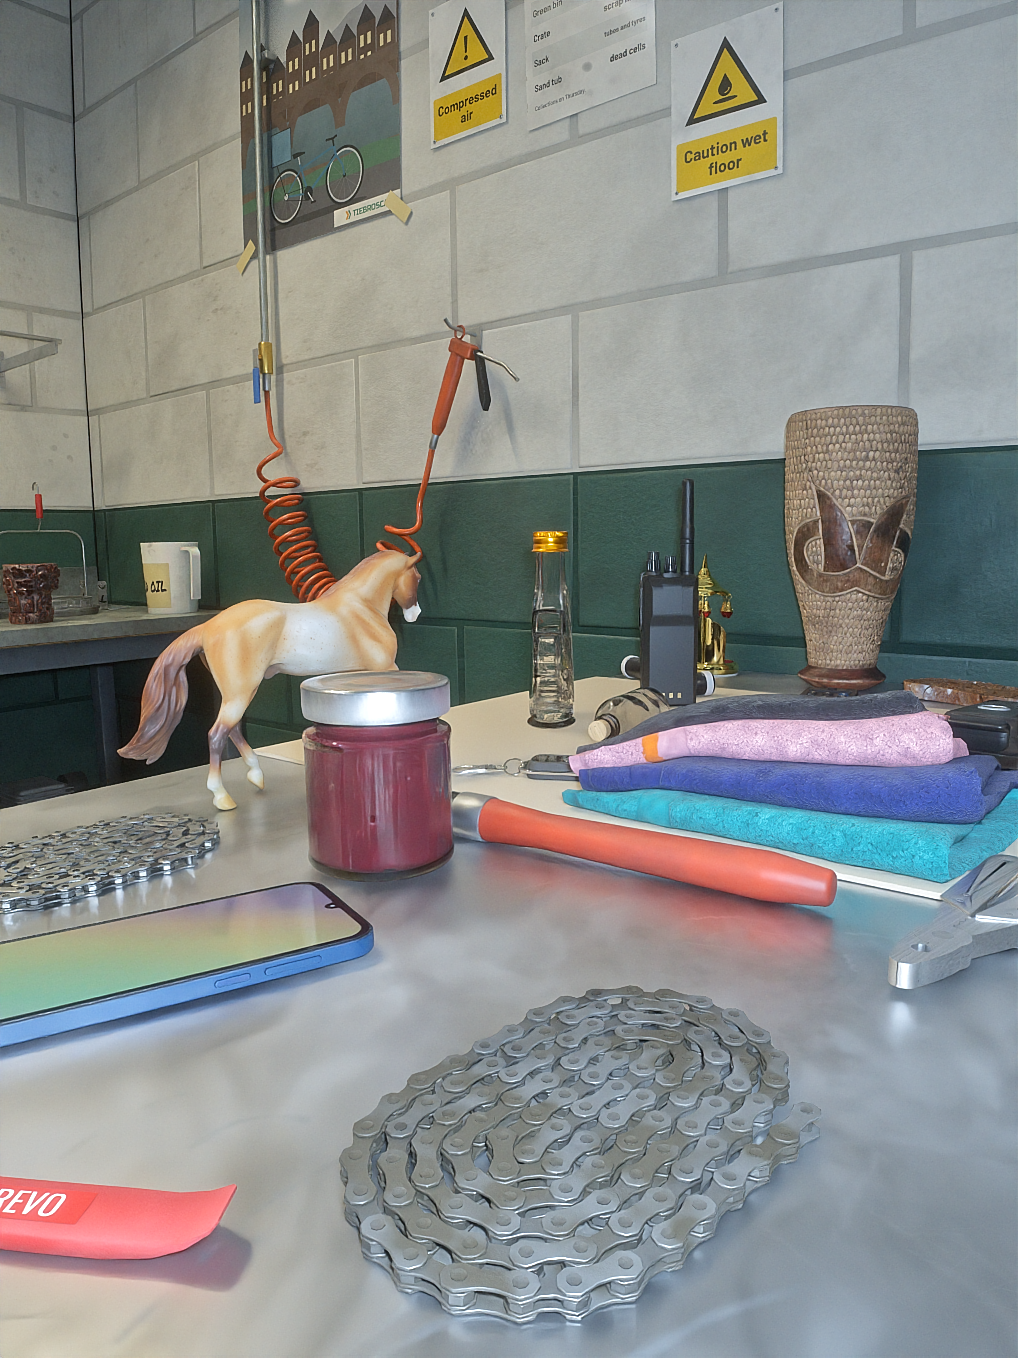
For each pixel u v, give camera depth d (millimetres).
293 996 328
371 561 642
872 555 928
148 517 2008
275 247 1630
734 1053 277
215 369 1790
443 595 1481
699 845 425
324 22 1484
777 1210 217
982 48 908
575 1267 191
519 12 1252
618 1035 287
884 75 972
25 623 1573
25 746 2078
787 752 514
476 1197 218
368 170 1464
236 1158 238
